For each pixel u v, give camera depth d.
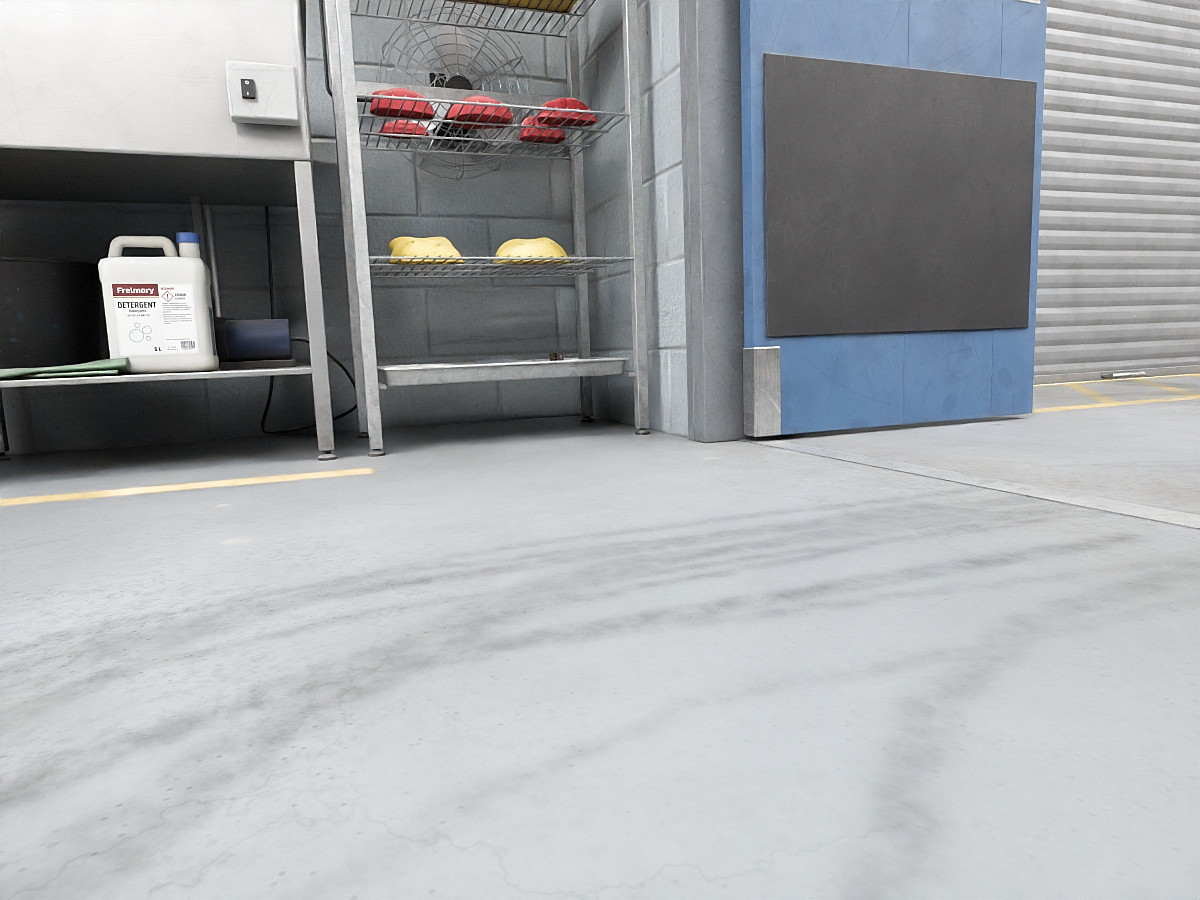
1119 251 3.112
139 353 1.558
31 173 1.558
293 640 0.594
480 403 2.338
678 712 0.455
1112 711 0.437
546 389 2.406
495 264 1.835
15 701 0.504
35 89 1.373
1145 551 0.744
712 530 0.891
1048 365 3.034
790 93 1.569
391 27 2.136
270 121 1.474
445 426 2.256
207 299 1.617
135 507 1.168
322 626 0.623
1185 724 0.420
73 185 1.675
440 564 0.791
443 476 1.351
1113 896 0.295
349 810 0.369
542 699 0.478
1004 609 0.603
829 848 0.329
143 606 0.691
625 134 1.952
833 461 1.355
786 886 0.307
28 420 1.946
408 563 0.800
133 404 2.020
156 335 1.564
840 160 1.627
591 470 1.355
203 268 1.590
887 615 0.600
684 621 0.603
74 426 1.980
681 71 1.623
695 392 1.682
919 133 1.688
